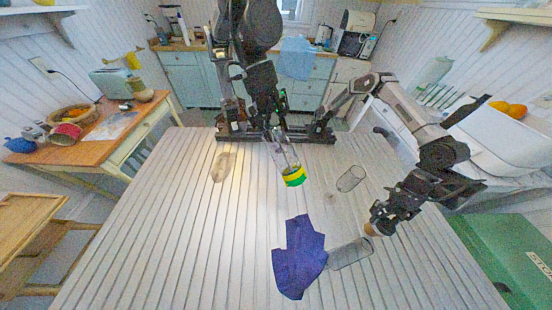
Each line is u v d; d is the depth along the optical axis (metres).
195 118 1.643
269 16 0.172
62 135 0.677
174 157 0.668
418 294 0.375
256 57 0.235
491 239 0.497
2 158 0.606
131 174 1.305
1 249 0.370
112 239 0.432
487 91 0.727
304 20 1.663
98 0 0.945
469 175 0.501
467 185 0.229
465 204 0.254
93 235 0.932
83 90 0.912
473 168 0.527
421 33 1.085
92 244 0.418
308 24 1.689
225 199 0.547
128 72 0.911
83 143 0.687
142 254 0.412
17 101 0.641
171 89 1.853
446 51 0.919
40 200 0.472
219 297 0.362
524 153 0.420
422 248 0.461
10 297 0.437
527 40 0.591
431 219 0.523
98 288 0.356
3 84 0.598
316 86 1.826
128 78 0.912
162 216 0.491
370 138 0.833
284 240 0.464
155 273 0.389
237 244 0.449
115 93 0.928
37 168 0.687
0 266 0.345
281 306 0.364
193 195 0.562
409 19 1.183
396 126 0.855
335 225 0.500
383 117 0.963
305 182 0.613
